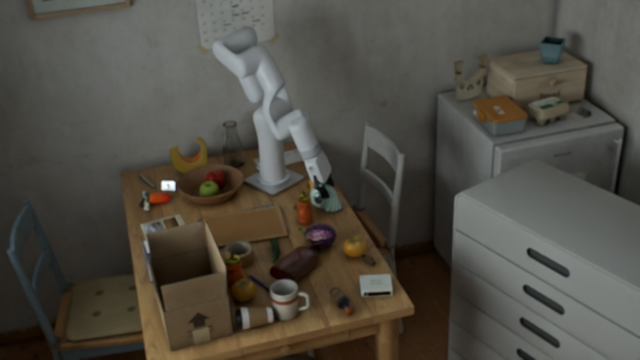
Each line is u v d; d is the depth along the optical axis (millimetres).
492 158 3019
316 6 3088
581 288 2312
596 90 3238
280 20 3072
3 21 2776
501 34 3392
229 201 2919
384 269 2499
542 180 2666
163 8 2918
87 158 3111
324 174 2740
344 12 3134
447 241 3627
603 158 3098
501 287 2615
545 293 2447
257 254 2608
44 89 2932
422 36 3286
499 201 2562
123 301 2837
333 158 3443
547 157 3013
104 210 3240
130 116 3080
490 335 2752
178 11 2939
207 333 2223
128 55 2963
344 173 3497
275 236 2681
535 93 3171
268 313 2266
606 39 3108
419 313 3438
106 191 3202
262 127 2866
